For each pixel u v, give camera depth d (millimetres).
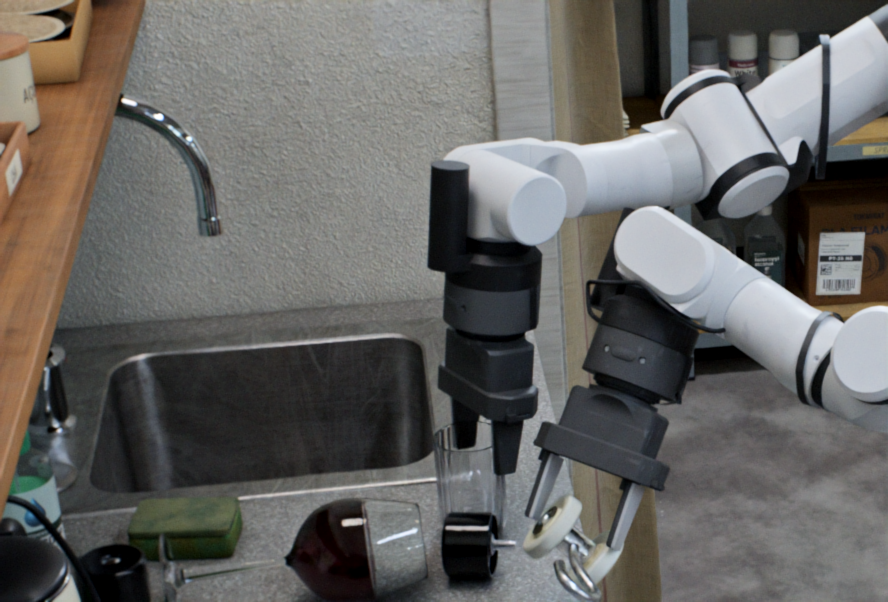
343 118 2309
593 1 2614
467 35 2296
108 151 2271
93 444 2073
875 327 1595
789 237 4524
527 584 1823
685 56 3971
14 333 1354
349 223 2366
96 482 2046
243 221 2339
